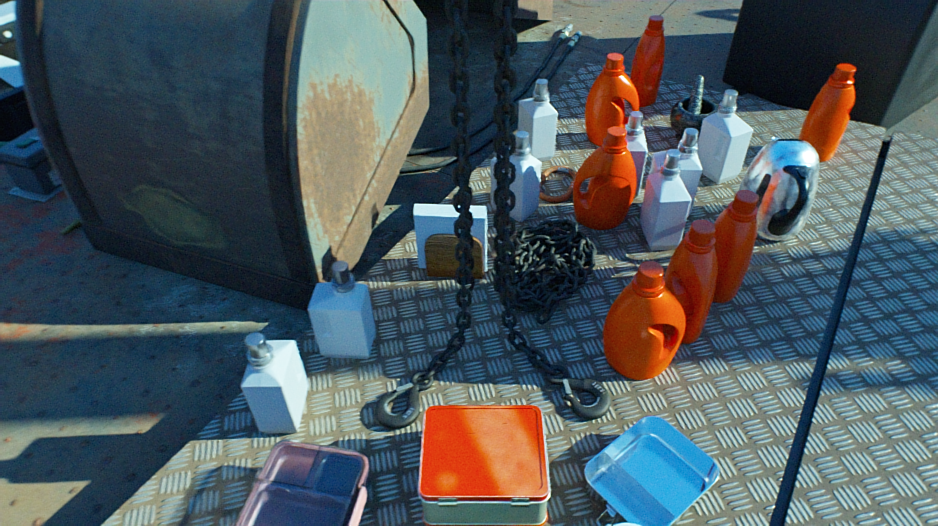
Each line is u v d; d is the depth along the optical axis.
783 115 2.134
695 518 1.147
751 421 1.288
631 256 1.653
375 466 1.238
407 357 1.431
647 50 2.082
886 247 1.650
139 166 1.607
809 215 1.752
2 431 1.481
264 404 1.221
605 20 3.064
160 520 1.175
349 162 1.616
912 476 1.197
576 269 1.565
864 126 2.068
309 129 1.420
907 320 1.471
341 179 1.598
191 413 1.498
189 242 1.723
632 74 2.171
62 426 1.485
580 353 1.425
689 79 2.612
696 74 2.640
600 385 1.335
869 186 1.940
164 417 1.493
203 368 1.594
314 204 1.509
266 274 1.674
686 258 1.329
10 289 1.823
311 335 1.488
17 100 3.248
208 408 1.507
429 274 1.615
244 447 1.278
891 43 2.058
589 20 3.070
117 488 1.367
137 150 1.579
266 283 1.692
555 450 1.252
